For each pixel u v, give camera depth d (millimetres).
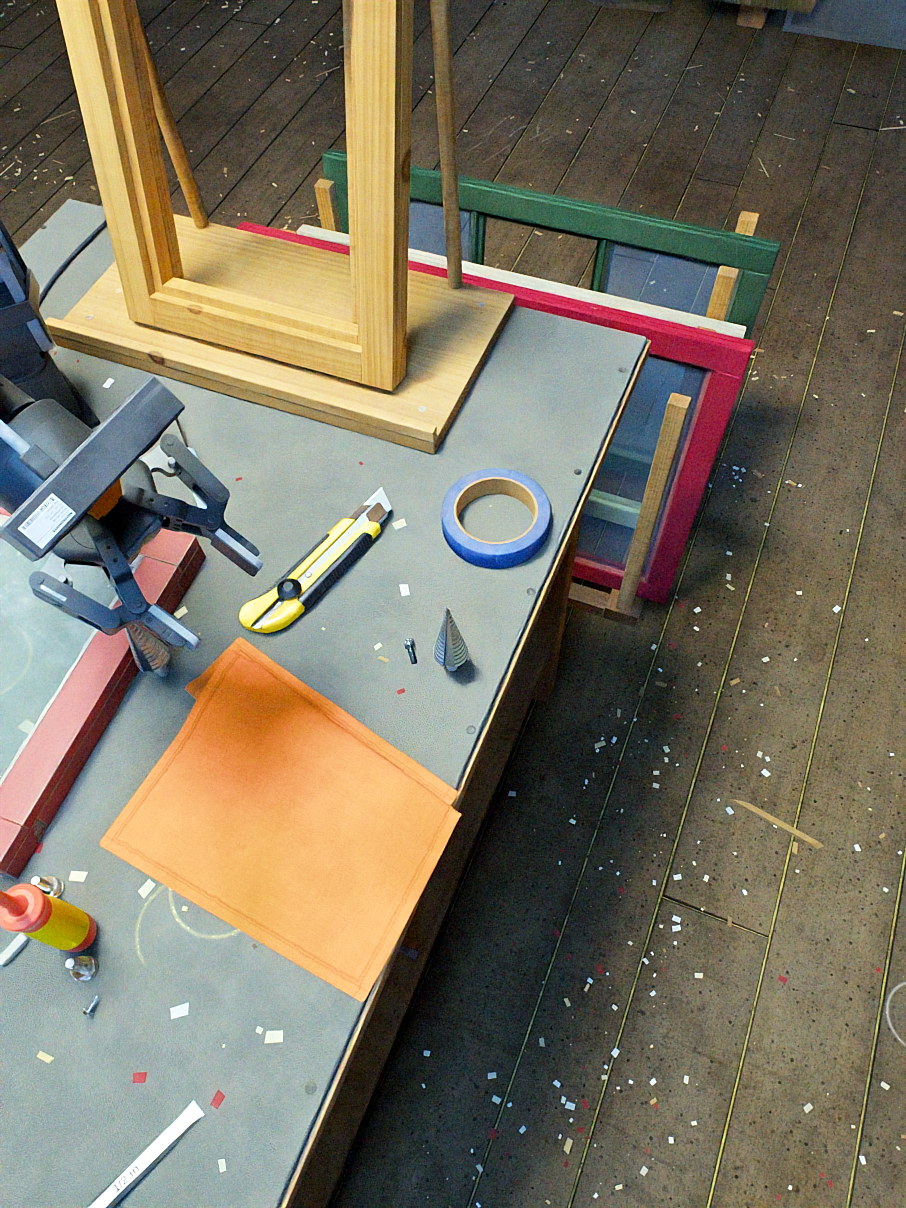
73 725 709
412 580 806
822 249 2310
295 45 2977
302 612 789
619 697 1683
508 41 2918
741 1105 1327
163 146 2709
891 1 2682
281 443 899
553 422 895
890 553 1817
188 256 1033
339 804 692
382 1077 1373
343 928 650
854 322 2165
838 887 1483
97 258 1068
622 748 1630
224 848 685
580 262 2331
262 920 655
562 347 949
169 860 682
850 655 1703
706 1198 1269
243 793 707
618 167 2534
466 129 2669
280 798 701
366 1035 1206
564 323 968
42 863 688
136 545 551
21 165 2698
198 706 742
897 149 2513
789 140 2561
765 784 1580
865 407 2023
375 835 680
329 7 3098
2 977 646
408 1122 1339
